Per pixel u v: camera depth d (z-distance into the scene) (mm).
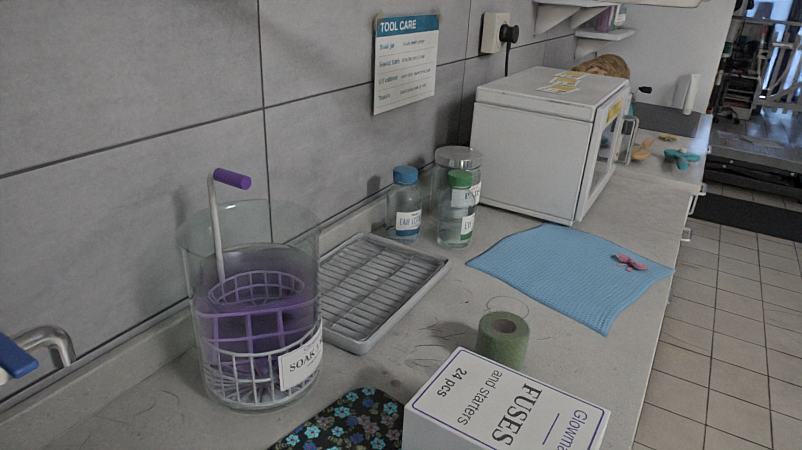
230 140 611
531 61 1516
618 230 982
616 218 1032
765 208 3480
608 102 919
